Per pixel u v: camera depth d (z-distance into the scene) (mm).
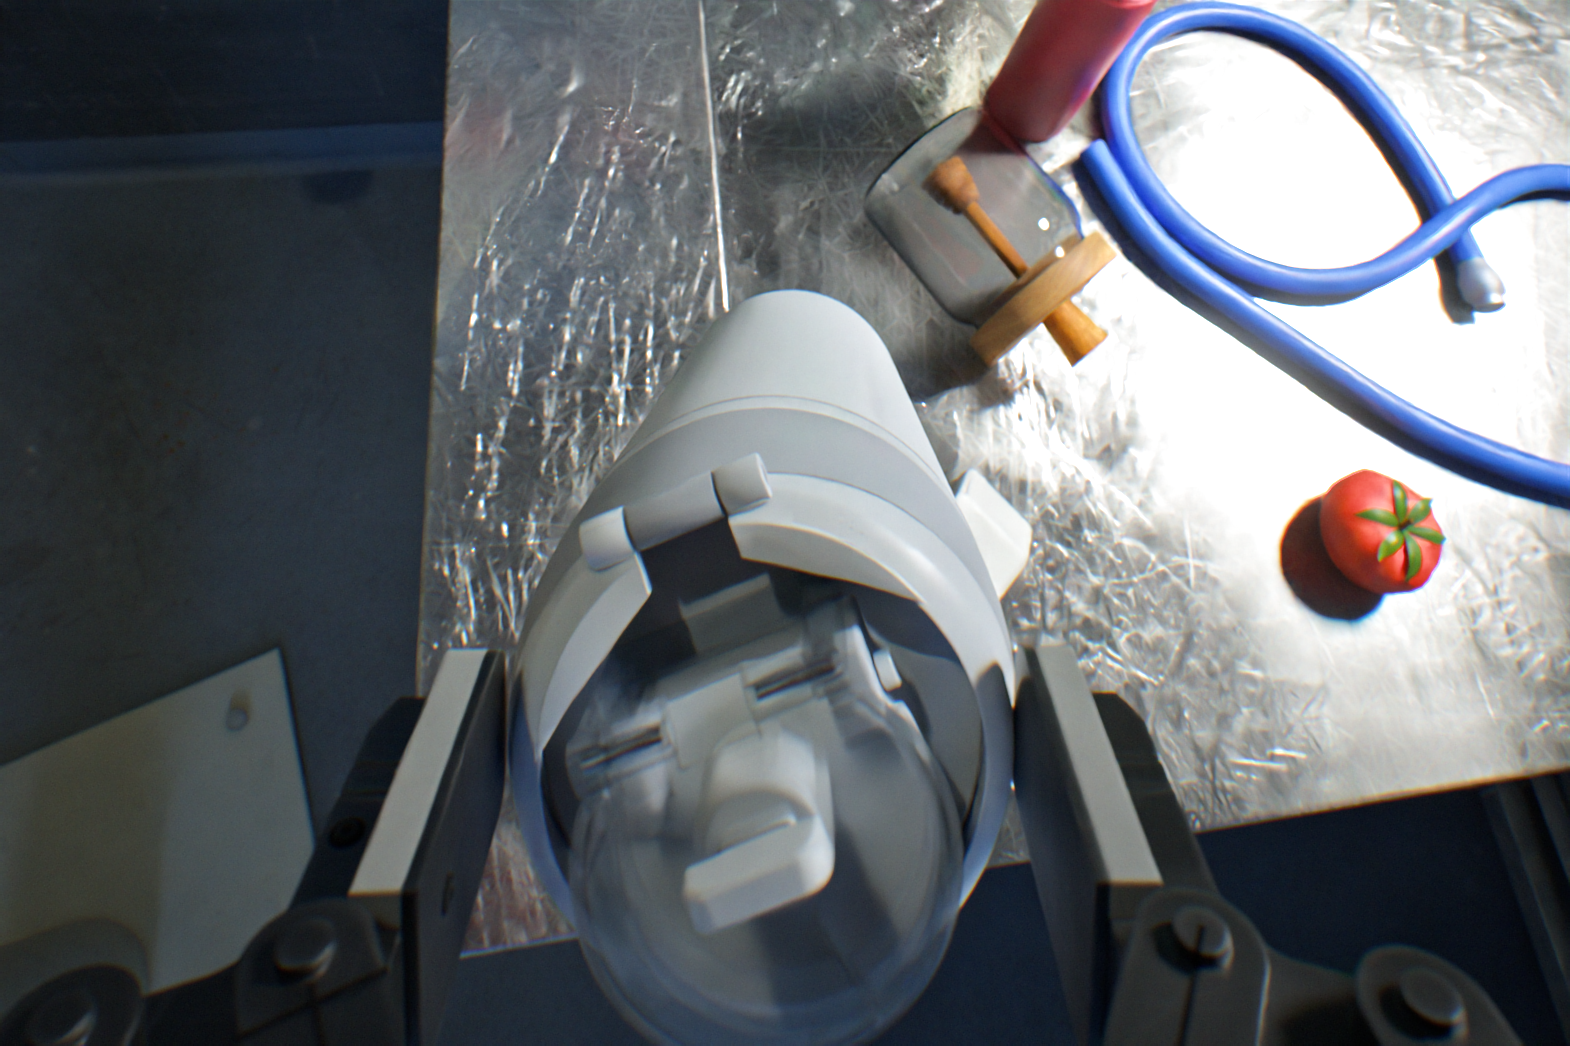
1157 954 107
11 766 1173
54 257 1453
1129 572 581
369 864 116
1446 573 602
